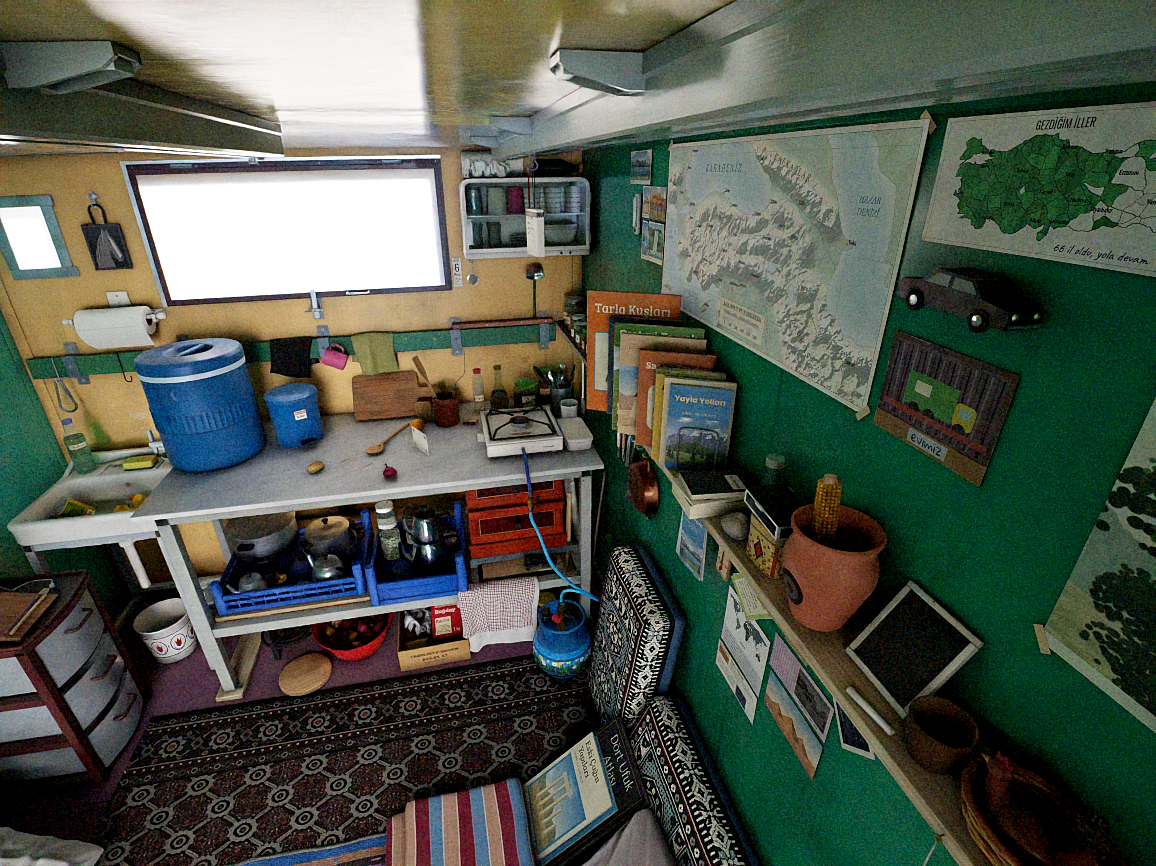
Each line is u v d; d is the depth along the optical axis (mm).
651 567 1762
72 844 1461
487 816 1627
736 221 1097
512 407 2457
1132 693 489
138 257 2000
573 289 2410
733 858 1238
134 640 2319
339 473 1930
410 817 1623
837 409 863
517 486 2100
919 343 692
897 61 200
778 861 1188
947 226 634
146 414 2235
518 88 620
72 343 2064
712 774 1441
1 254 1898
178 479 1895
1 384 1941
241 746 1882
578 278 2395
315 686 2093
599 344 1482
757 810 1264
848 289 808
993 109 566
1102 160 472
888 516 779
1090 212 486
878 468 789
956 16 175
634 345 1320
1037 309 537
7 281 1936
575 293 2328
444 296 2305
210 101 665
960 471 652
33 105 374
